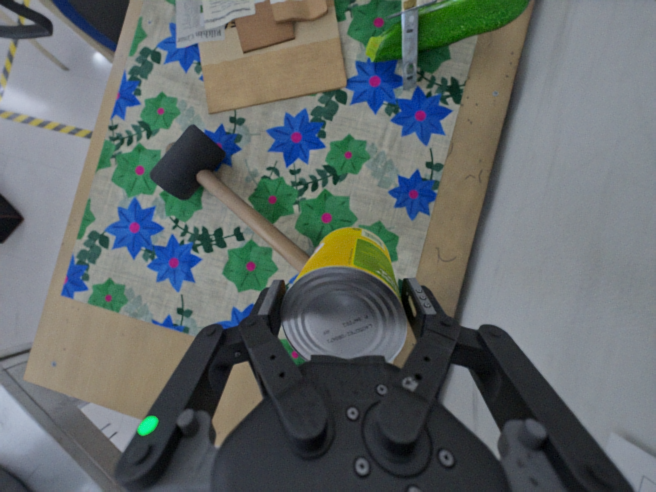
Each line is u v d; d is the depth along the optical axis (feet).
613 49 0.698
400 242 1.057
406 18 0.899
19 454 1.189
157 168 0.950
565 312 0.636
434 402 0.253
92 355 1.138
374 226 1.067
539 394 0.251
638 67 0.616
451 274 1.041
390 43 0.986
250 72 1.112
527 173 0.916
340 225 1.077
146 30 1.173
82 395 1.134
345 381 0.280
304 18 1.078
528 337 0.726
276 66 1.104
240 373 1.088
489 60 1.061
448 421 0.235
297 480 0.200
